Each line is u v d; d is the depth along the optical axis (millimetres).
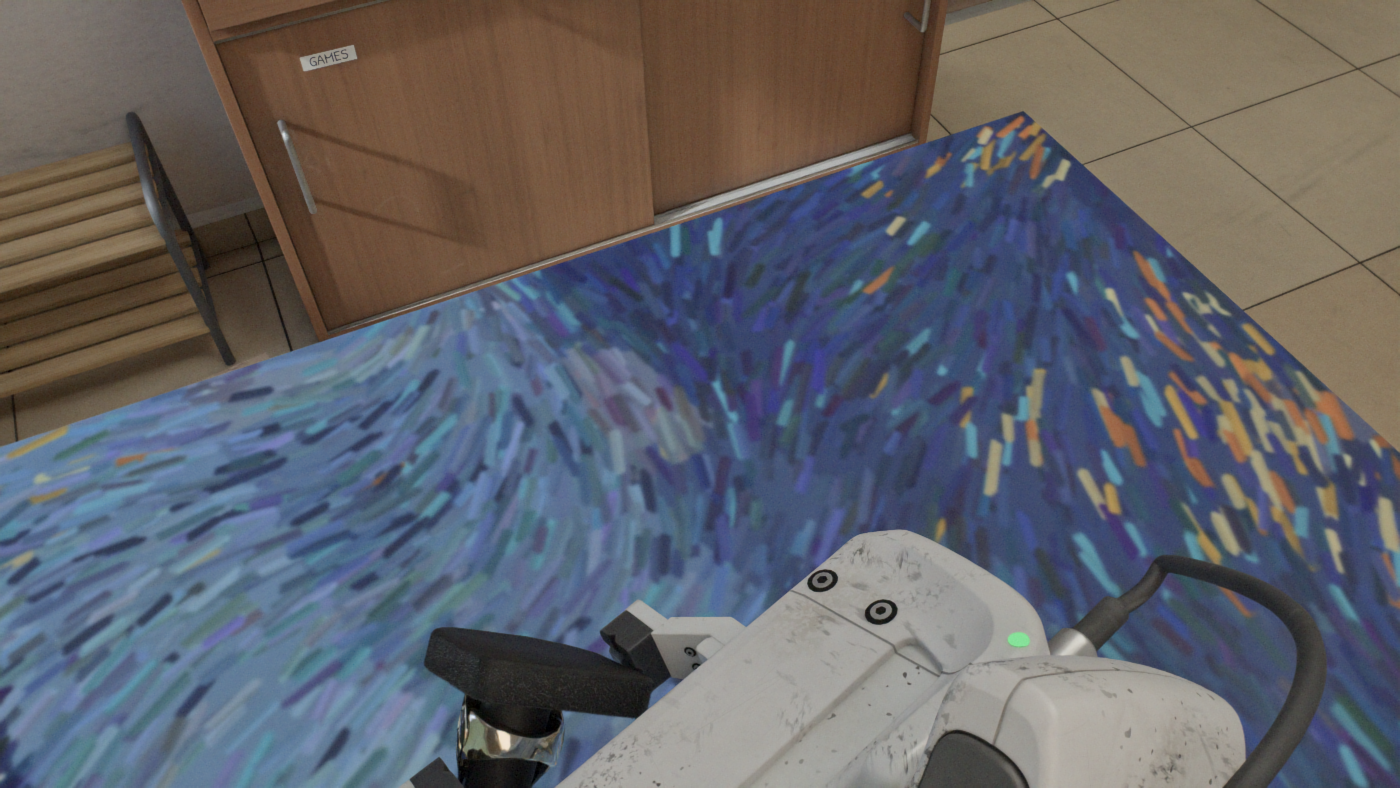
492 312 854
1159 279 861
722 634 308
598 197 1994
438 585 703
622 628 326
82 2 1790
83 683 665
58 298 1994
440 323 848
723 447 767
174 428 788
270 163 1676
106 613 695
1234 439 762
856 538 312
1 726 649
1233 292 2077
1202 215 2213
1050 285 859
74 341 1926
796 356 819
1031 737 170
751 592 695
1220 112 2423
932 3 2035
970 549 711
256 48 1548
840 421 779
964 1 2723
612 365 817
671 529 725
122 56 1874
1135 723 181
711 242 898
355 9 1570
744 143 2086
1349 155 2321
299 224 1770
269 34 1543
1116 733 177
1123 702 181
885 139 2240
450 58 1684
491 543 722
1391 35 2592
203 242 2166
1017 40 2613
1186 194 2254
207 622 689
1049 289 857
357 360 825
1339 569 696
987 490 740
